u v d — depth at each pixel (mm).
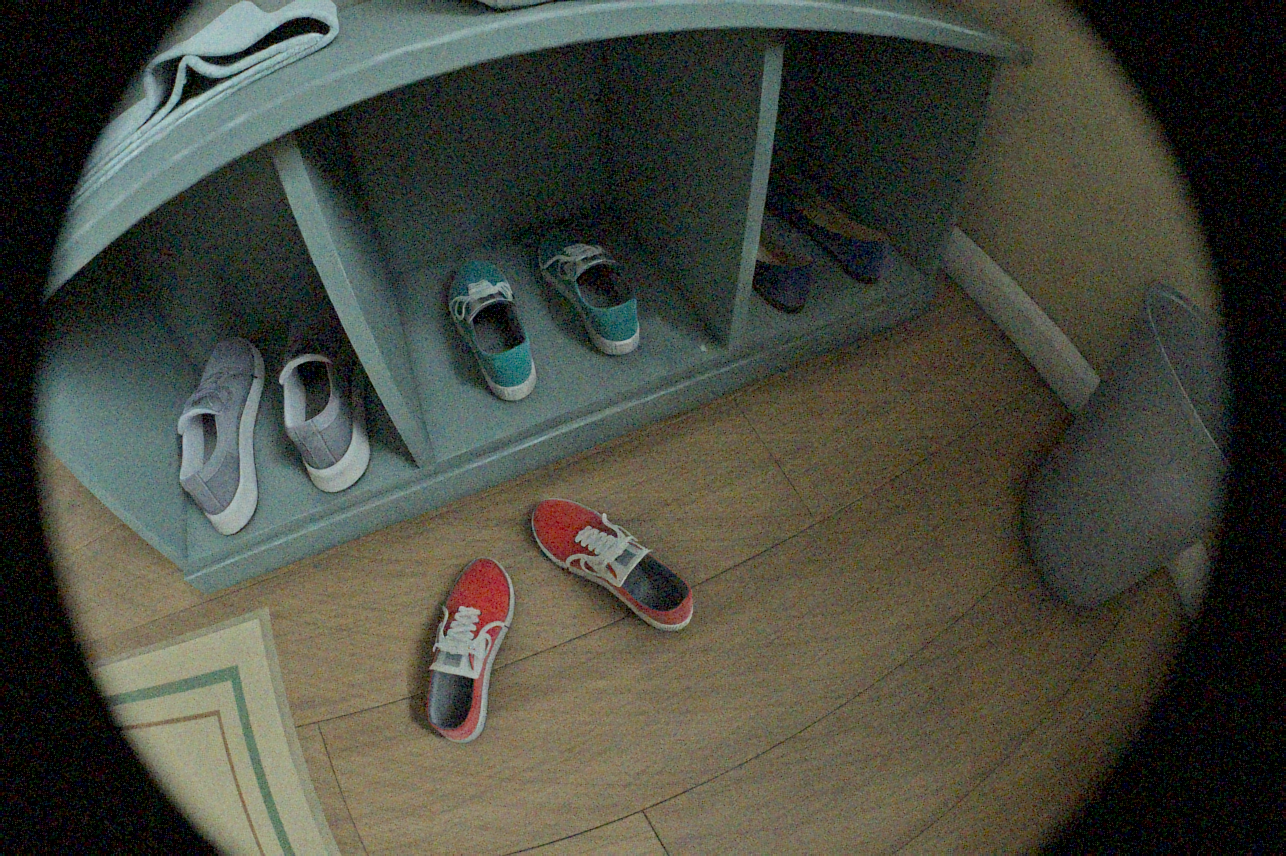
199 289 543
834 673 468
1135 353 339
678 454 618
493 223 720
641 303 660
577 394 582
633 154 639
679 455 617
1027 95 505
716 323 613
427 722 442
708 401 660
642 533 563
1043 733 388
